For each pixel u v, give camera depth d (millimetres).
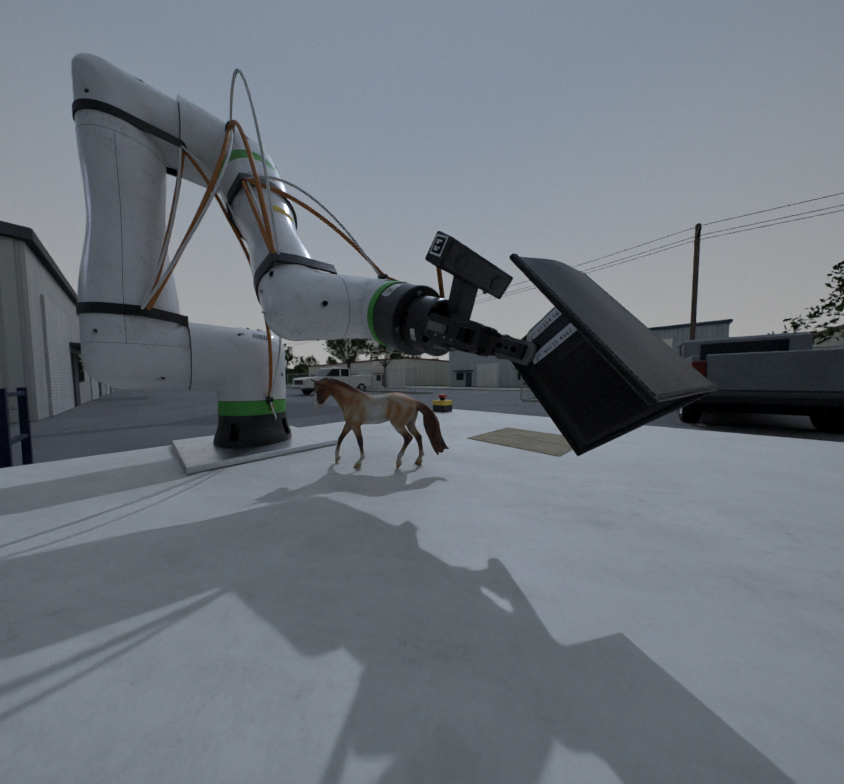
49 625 156
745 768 97
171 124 441
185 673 130
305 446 546
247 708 116
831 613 161
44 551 225
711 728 108
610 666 132
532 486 356
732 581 187
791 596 174
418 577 193
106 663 135
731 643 143
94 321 394
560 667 132
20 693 122
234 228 476
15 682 127
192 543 235
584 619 158
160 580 191
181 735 107
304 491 344
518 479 381
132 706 117
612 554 217
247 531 253
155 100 425
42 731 109
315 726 110
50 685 125
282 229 416
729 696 119
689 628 152
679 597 174
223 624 156
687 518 272
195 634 150
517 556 215
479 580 189
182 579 192
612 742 104
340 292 384
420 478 387
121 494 338
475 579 190
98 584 188
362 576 194
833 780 94
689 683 124
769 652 138
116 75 395
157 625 156
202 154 473
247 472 417
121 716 113
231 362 504
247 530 255
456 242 257
